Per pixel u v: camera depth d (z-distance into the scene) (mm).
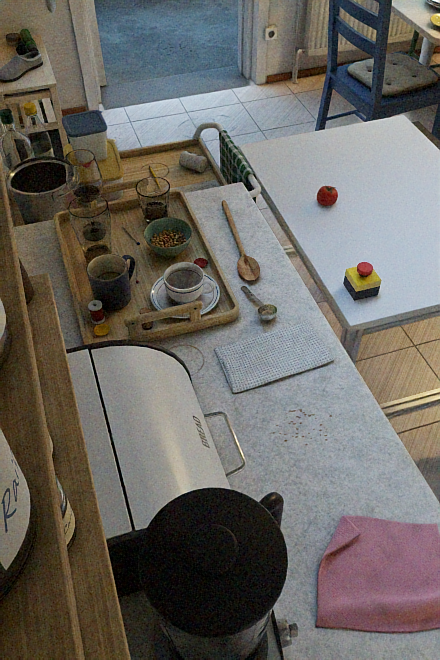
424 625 878
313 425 1104
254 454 1066
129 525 799
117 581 864
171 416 951
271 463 1054
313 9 3544
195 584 571
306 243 1748
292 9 3600
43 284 772
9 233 475
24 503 290
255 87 3828
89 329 1256
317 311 1293
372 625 877
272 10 3567
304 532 972
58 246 1441
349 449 1071
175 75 3941
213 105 3686
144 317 1180
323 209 1852
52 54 3359
